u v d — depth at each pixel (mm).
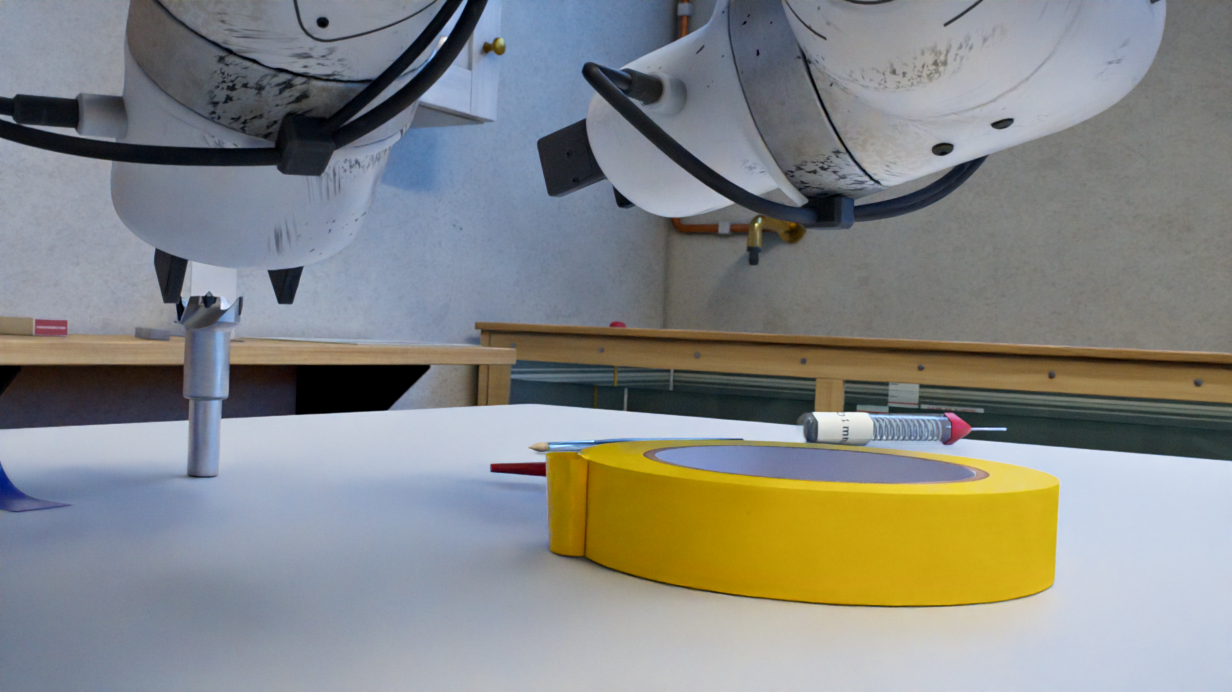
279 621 217
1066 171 1957
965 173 391
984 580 257
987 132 340
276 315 1529
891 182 368
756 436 664
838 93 342
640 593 254
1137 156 1902
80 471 404
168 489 372
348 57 300
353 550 287
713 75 359
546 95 1984
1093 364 1367
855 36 291
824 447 349
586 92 2081
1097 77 323
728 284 2269
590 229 2112
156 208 337
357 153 324
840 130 348
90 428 550
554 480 291
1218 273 1843
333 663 192
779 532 252
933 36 283
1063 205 1960
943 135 342
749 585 254
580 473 289
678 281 2324
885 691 190
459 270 1822
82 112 322
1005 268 2007
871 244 2126
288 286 385
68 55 1274
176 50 300
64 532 294
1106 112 1926
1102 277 1929
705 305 2294
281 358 1219
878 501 249
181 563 264
